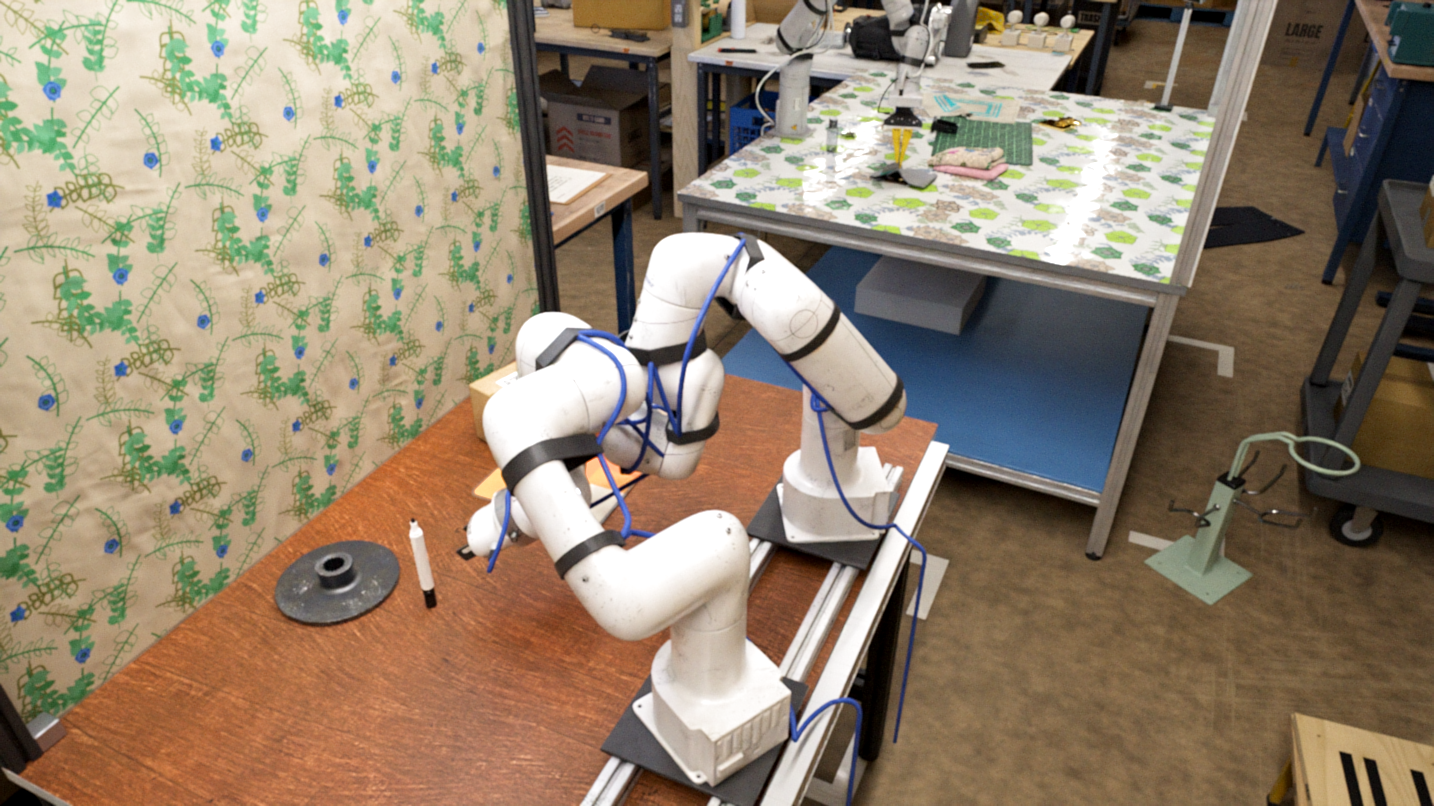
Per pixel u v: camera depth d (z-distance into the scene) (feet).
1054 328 10.656
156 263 3.573
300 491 4.523
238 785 3.409
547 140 18.609
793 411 5.479
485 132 5.165
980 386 9.610
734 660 3.240
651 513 4.701
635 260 13.938
